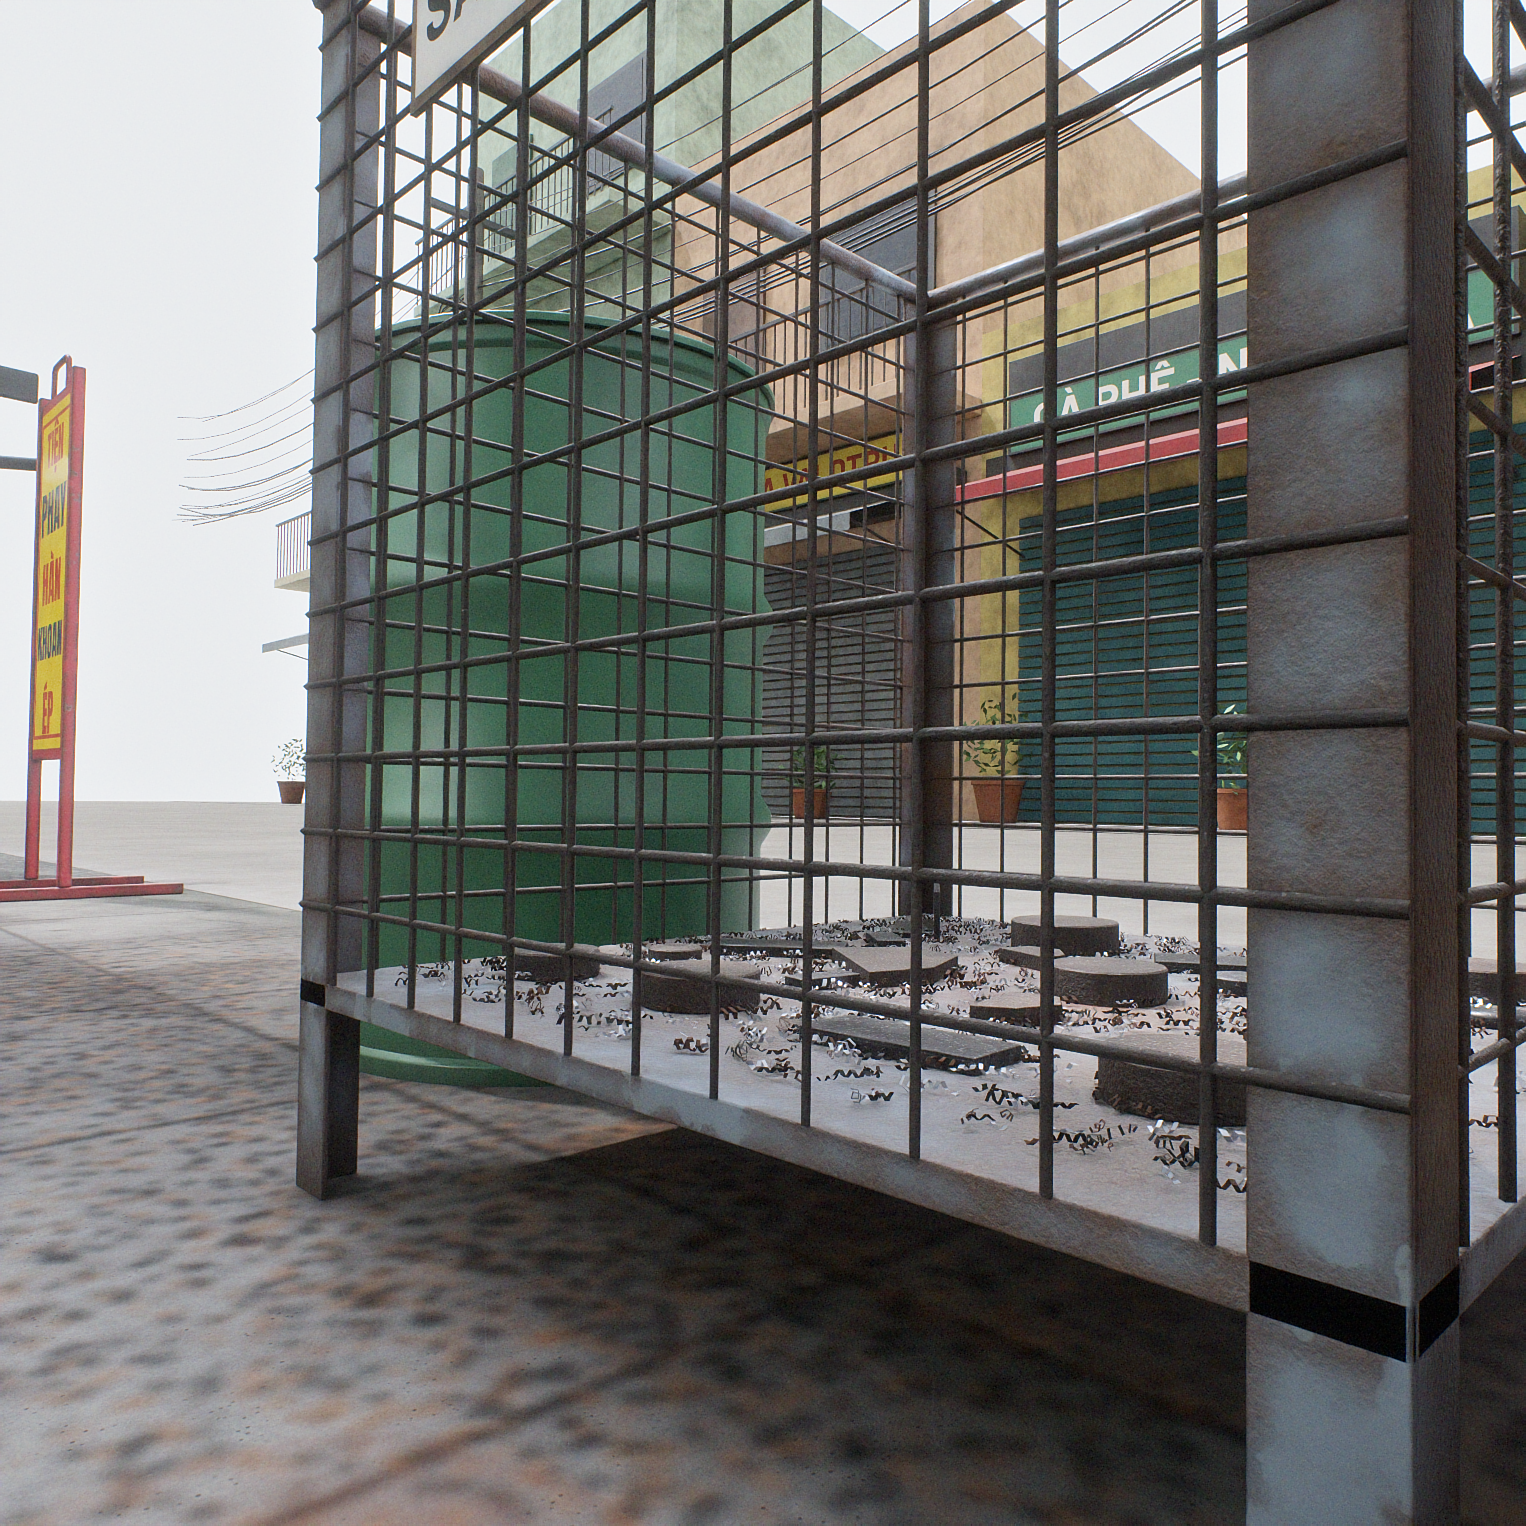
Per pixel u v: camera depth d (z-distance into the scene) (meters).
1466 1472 0.324
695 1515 0.301
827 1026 0.416
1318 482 0.220
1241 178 0.717
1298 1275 0.219
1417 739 0.210
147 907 1.836
